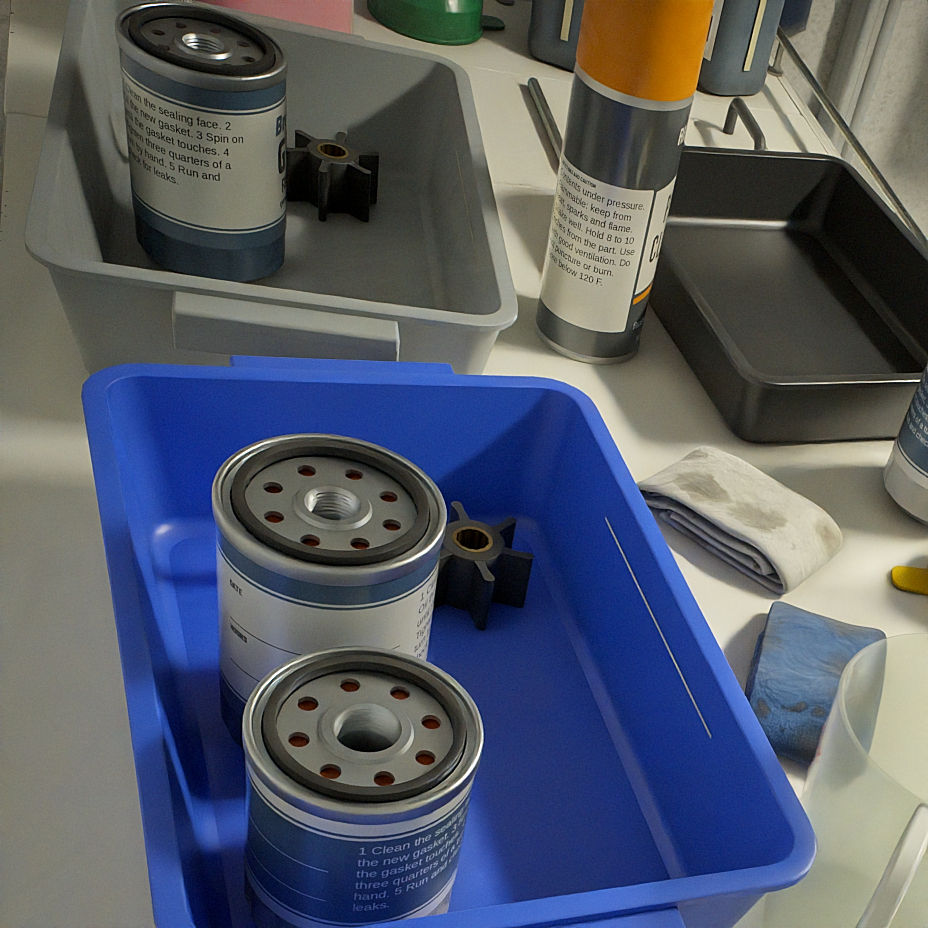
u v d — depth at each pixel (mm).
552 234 782
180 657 567
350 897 445
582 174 744
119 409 578
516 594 634
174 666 560
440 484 658
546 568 664
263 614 475
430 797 424
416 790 425
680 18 690
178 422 595
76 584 590
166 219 734
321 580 459
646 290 801
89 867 494
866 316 931
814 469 792
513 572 625
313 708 447
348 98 874
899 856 416
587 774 575
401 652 466
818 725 609
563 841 547
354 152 849
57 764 522
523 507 681
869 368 882
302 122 877
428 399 630
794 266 958
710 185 956
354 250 831
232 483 475
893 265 933
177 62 684
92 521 619
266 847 441
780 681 618
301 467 498
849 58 1858
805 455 801
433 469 652
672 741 559
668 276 835
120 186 811
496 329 678
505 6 1166
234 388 595
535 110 1042
